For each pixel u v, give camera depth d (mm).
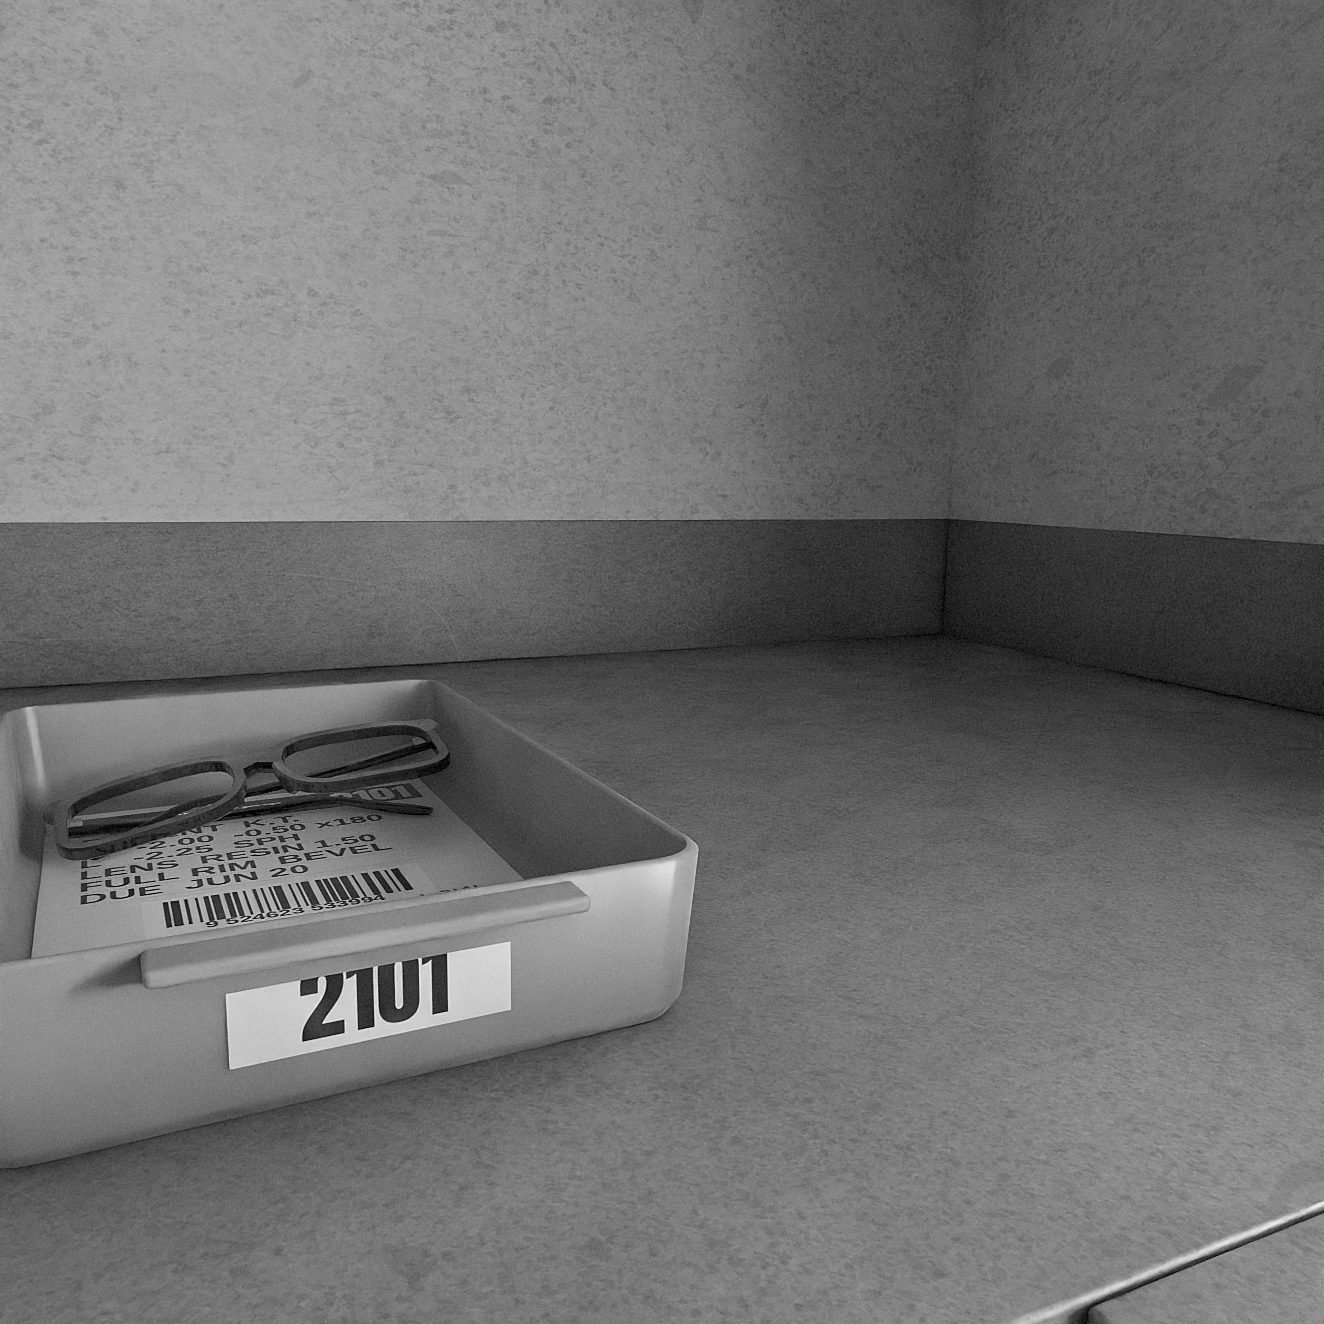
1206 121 710
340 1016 233
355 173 713
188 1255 193
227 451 707
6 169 635
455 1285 187
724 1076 253
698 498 854
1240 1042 272
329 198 709
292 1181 213
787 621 894
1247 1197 213
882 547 921
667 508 844
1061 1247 198
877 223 882
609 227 790
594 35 764
